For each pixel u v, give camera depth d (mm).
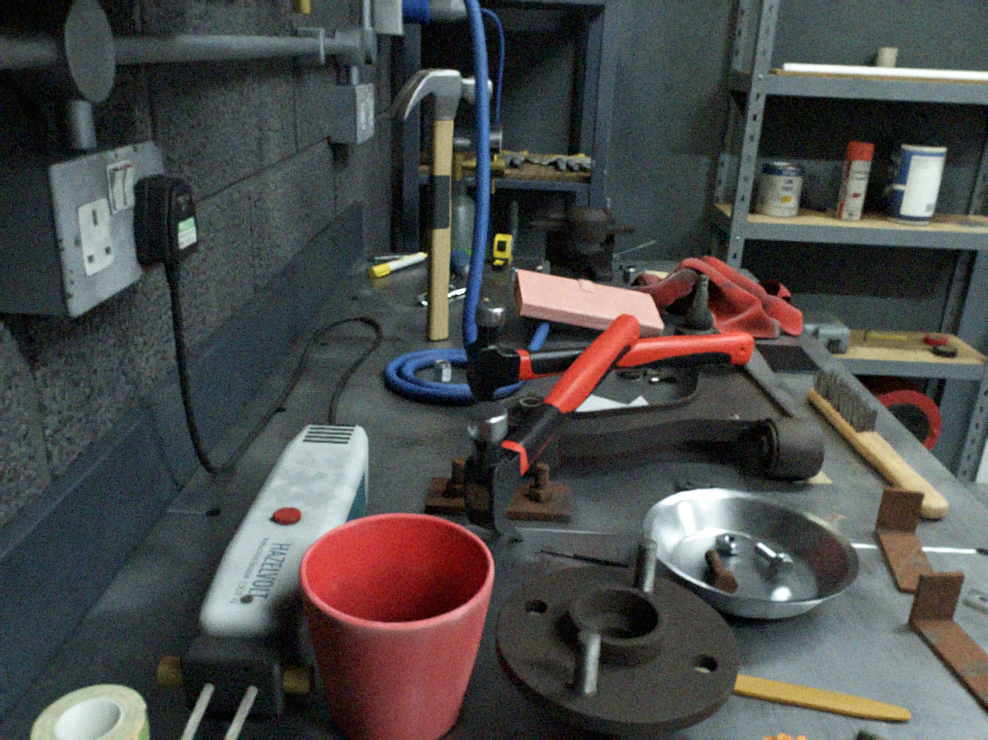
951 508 754
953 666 550
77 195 482
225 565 523
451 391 919
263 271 1015
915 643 577
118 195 526
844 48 2343
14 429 514
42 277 481
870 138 2426
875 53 2346
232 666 461
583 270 1493
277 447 810
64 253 474
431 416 892
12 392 510
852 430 868
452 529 509
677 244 2549
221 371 820
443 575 517
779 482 787
